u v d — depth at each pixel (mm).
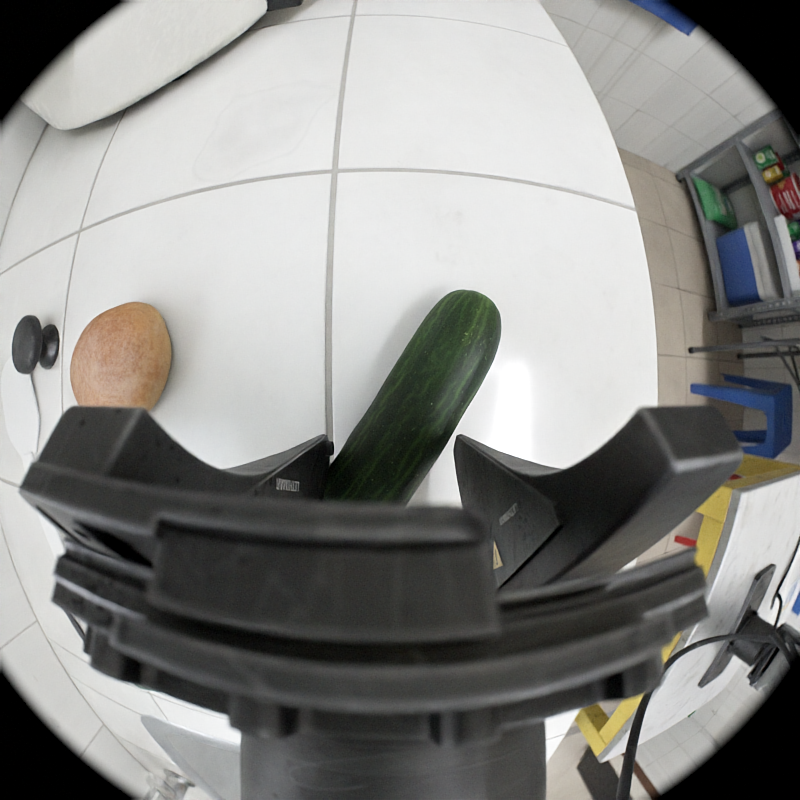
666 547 1152
